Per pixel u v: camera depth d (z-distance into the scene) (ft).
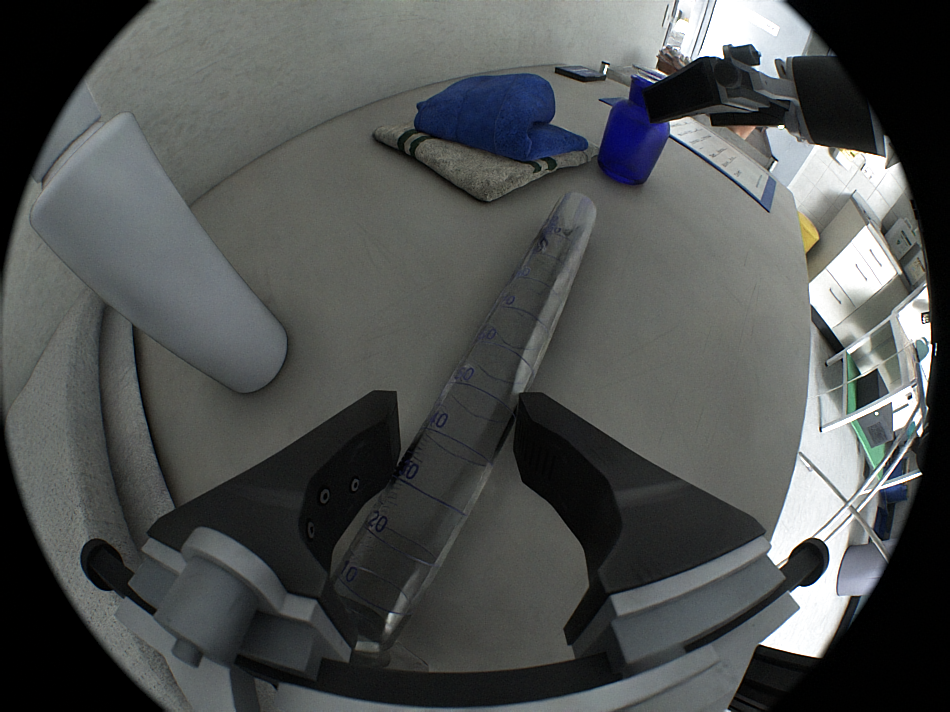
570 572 0.362
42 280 0.315
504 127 0.640
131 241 0.167
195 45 0.369
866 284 2.485
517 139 0.644
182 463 0.402
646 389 0.494
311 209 0.700
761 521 0.363
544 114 0.661
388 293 0.574
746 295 0.612
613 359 0.519
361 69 0.918
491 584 0.357
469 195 0.716
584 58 1.752
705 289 0.609
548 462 0.281
